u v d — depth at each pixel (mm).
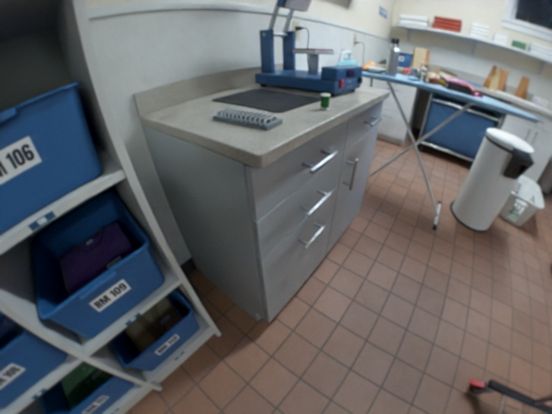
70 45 283
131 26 507
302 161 546
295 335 903
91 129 480
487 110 1872
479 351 711
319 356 822
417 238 1313
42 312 307
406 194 1689
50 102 224
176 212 890
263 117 472
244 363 807
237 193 479
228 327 936
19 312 251
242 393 709
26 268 366
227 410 654
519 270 1001
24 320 256
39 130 227
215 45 767
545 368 529
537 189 1299
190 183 627
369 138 963
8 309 228
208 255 890
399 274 1116
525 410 435
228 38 794
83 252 558
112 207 675
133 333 720
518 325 745
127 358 579
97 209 633
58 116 243
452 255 1176
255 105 632
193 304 753
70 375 530
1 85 299
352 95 765
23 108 195
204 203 631
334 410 644
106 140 365
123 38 508
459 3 1561
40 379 302
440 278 1062
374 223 1443
